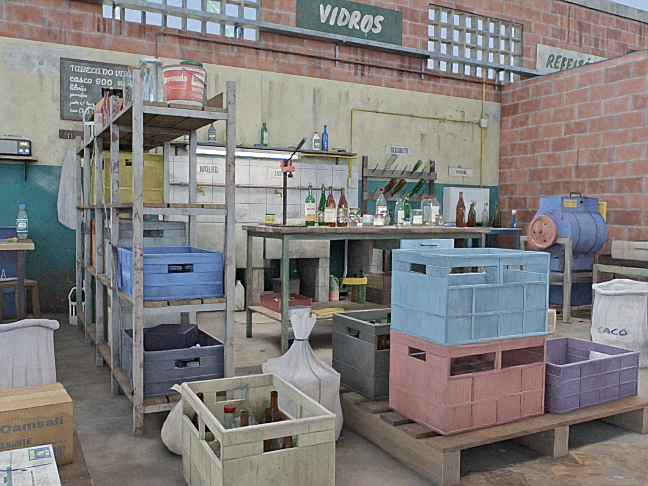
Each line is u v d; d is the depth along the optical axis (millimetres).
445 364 2144
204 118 2759
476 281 2641
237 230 5559
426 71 7271
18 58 5183
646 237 6046
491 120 7778
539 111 7262
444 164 7453
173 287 2579
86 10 5439
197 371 2636
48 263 5382
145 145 3649
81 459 1900
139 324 2457
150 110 2442
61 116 5353
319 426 1786
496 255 2233
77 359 3736
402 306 2376
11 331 2184
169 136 3434
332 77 6667
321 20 6554
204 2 5971
